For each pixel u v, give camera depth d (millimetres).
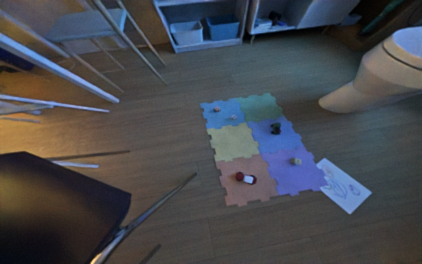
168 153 703
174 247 510
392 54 413
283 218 543
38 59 504
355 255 481
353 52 1085
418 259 470
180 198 594
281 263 477
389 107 800
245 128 752
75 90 975
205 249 504
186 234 529
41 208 220
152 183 630
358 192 580
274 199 579
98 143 748
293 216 546
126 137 761
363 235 508
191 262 487
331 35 1223
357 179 607
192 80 984
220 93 908
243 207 568
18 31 978
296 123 767
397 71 418
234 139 720
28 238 200
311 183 597
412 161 638
